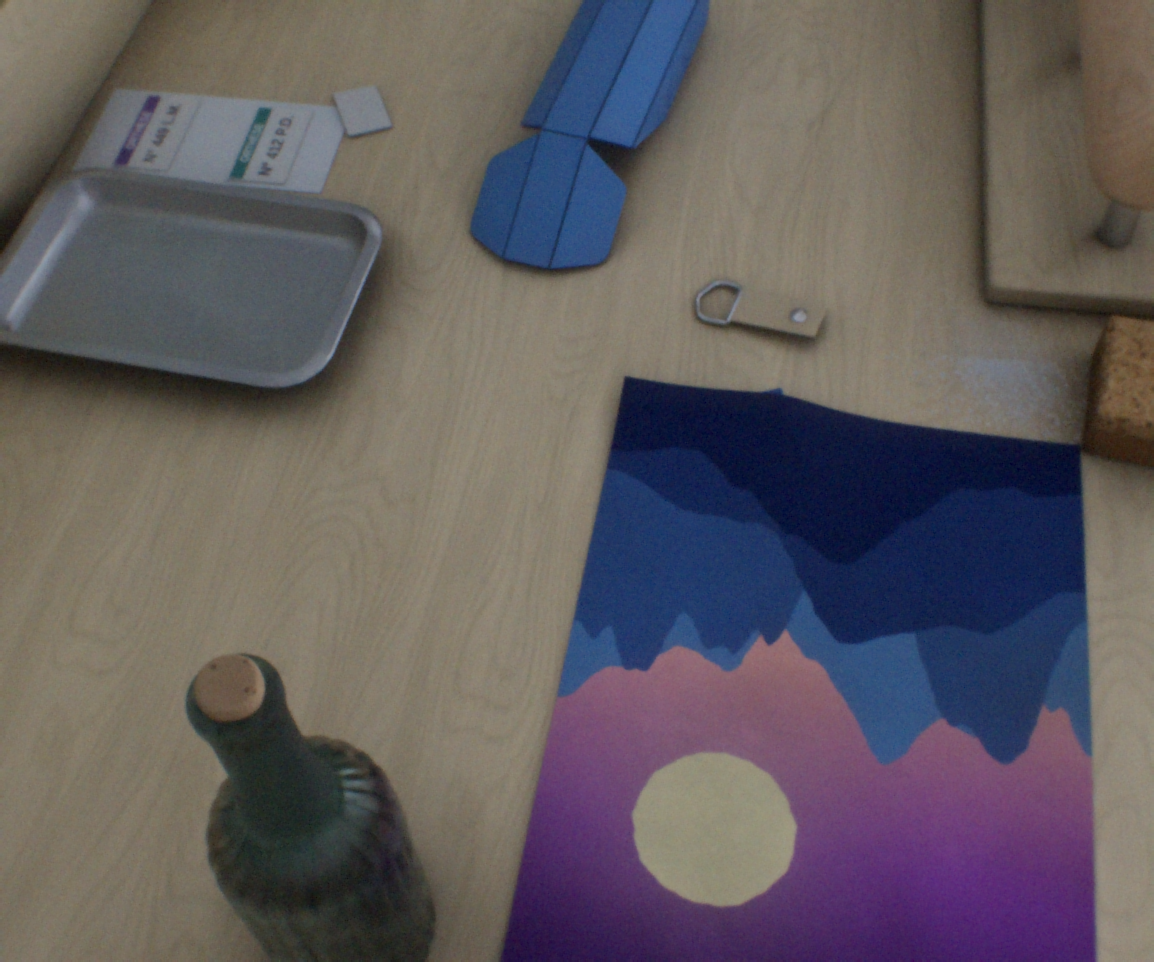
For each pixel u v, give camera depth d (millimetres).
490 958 490
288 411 638
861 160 727
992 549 583
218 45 796
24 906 506
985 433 620
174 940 497
